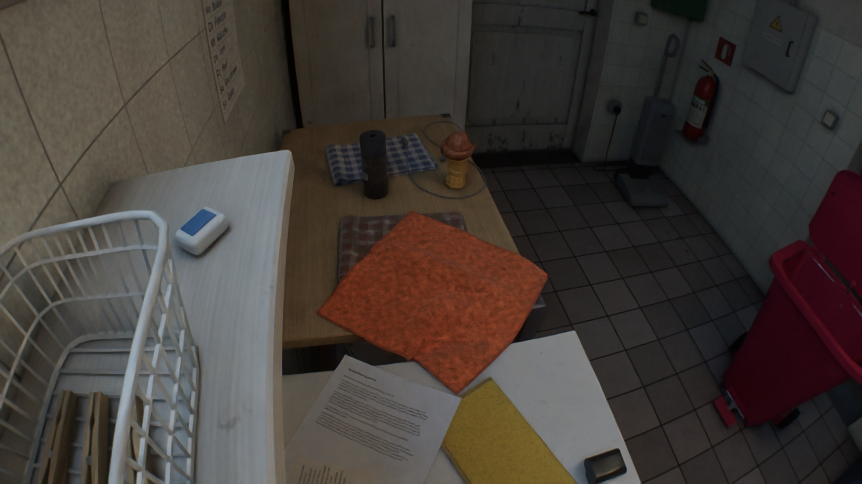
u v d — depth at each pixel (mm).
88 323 200
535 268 861
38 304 194
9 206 170
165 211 286
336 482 533
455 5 1513
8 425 117
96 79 278
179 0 456
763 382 1197
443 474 553
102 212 285
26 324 177
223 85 703
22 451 127
